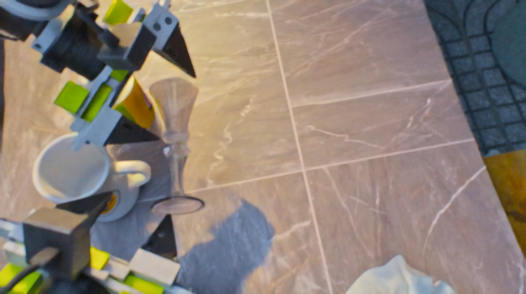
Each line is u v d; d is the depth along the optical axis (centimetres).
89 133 49.2
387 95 68.9
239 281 60.4
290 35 74.1
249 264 61.1
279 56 72.8
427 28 72.7
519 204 88.5
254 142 67.6
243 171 66.0
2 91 73.5
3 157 69.3
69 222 35.2
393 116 67.6
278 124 68.4
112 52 43.8
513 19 157.2
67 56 47.0
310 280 59.9
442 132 66.2
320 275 60.0
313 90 70.1
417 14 73.8
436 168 64.3
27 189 67.2
